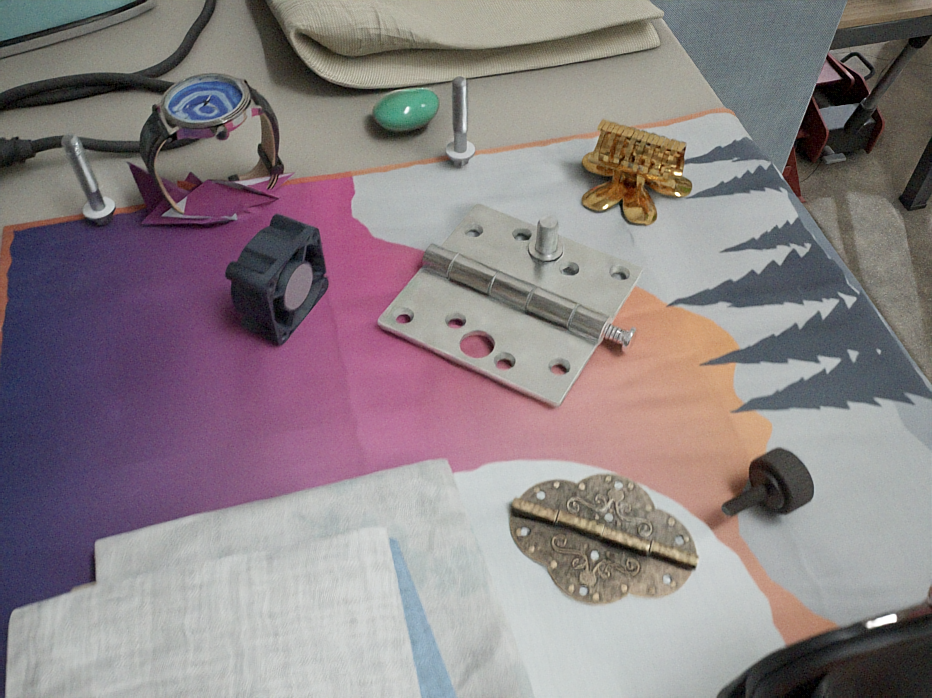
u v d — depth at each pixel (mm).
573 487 343
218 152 472
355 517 325
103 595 298
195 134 393
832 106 1857
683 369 379
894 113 1972
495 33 514
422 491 332
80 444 357
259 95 418
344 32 478
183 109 401
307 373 379
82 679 284
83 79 494
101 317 399
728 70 1169
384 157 469
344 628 292
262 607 296
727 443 356
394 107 463
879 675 239
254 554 307
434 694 282
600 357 384
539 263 411
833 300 400
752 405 368
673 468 349
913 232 1738
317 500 329
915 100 2001
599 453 354
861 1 1407
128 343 389
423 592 308
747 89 1203
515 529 332
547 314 387
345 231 433
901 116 1965
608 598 315
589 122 487
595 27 507
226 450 355
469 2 549
